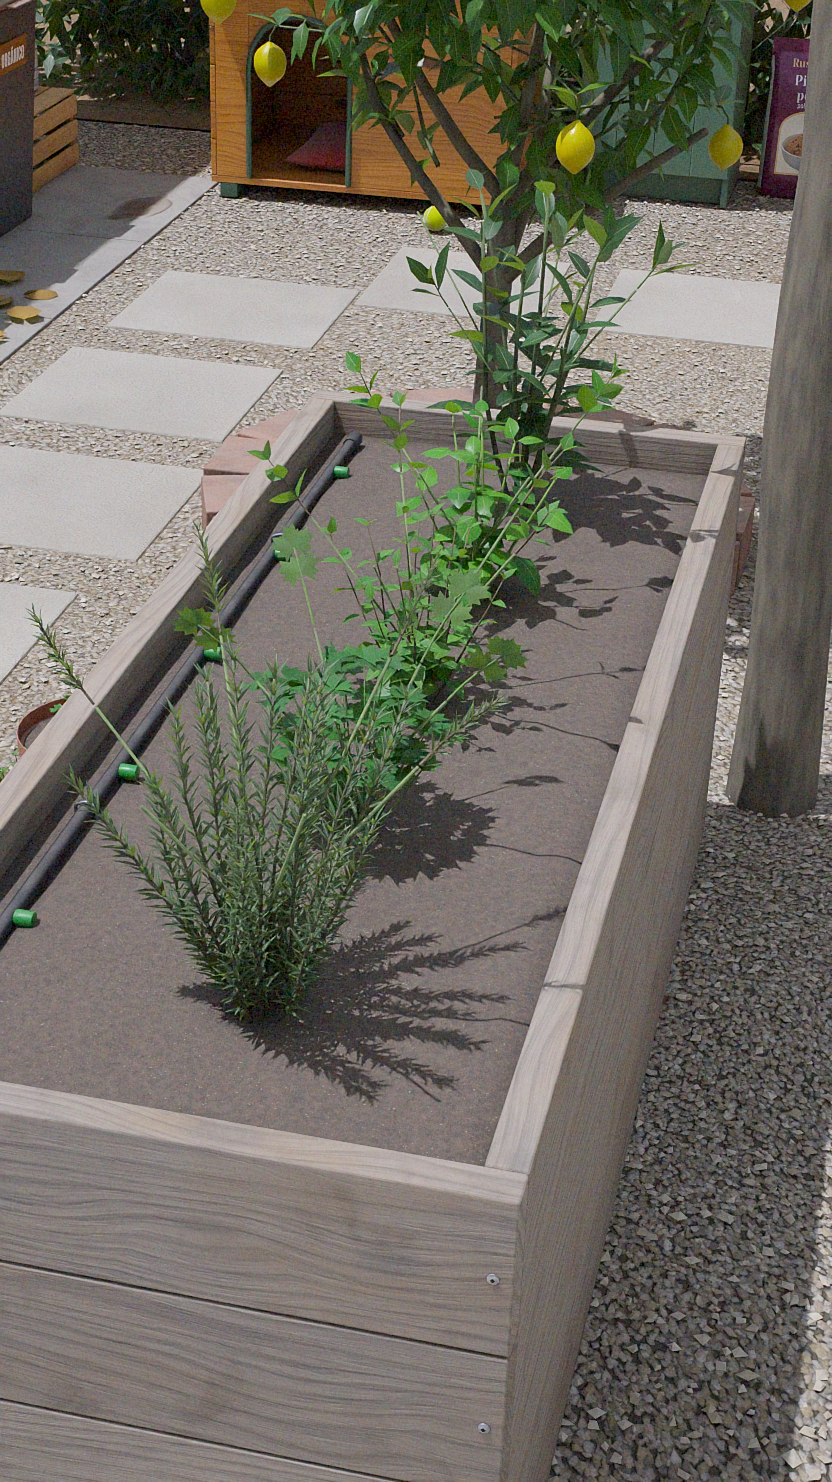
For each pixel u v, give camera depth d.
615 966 2.139
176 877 1.788
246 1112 1.781
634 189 6.312
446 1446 1.768
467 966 1.971
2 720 3.535
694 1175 2.622
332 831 1.838
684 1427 2.277
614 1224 2.543
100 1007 1.896
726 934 3.068
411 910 2.046
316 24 3.804
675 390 4.952
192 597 2.550
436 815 2.198
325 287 5.500
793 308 3.007
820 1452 2.254
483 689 2.426
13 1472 1.902
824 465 3.085
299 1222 1.691
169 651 2.493
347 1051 1.855
